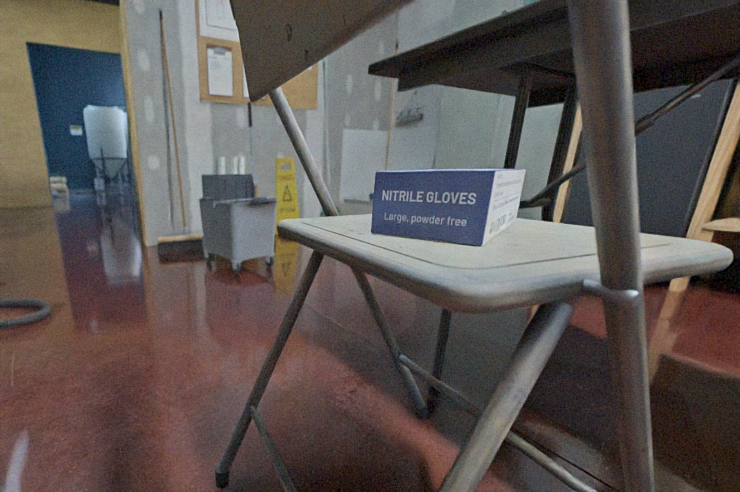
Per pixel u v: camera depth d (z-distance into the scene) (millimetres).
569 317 265
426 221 382
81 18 6228
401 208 398
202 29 2682
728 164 1542
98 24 6360
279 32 374
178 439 794
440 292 253
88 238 3272
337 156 3554
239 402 918
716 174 1532
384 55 3515
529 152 2231
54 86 10326
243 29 468
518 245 354
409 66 830
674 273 304
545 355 268
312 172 590
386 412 873
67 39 6210
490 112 2412
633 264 234
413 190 385
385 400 918
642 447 316
